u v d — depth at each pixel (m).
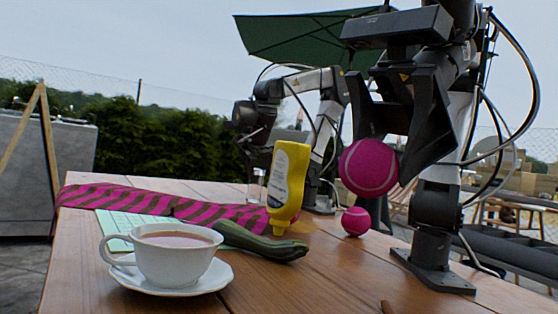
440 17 0.340
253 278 0.484
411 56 0.403
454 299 0.512
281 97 0.996
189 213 0.788
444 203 0.586
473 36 0.420
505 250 1.628
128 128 5.685
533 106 0.501
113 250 0.504
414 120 0.378
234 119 0.971
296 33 4.440
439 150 0.403
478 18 0.419
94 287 0.390
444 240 0.606
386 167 0.377
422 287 0.545
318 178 1.079
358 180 0.382
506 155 4.526
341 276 0.542
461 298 0.519
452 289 0.536
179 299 0.393
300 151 0.687
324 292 0.472
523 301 0.547
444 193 0.600
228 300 0.409
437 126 0.398
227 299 0.411
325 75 1.077
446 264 0.614
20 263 2.211
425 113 0.367
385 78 0.442
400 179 0.384
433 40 0.356
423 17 0.346
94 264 0.452
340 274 0.551
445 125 0.389
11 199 2.404
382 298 0.480
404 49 0.395
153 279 0.395
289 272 0.527
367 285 0.520
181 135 6.045
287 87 0.961
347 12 3.443
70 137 2.545
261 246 0.572
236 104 0.961
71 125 2.543
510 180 1.816
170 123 6.031
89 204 0.742
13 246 2.462
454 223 0.588
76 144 2.567
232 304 0.400
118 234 0.409
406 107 0.429
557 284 1.378
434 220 0.595
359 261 0.633
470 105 0.669
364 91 0.439
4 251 2.366
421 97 0.368
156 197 0.849
